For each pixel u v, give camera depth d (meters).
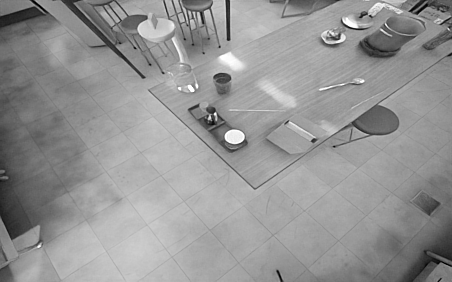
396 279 0.922
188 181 1.127
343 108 0.495
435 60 0.572
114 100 1.382
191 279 0.920
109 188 1.108
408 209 1.062
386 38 0.516
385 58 0.575
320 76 0.543
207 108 0.311
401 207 1.066
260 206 1.067
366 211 1.057
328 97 0.511
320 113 0.488
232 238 0.997
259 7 1.878
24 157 1.189
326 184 1.121
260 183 0.410
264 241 0.991
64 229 1.013
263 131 0.465
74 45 1.633
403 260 0.956
